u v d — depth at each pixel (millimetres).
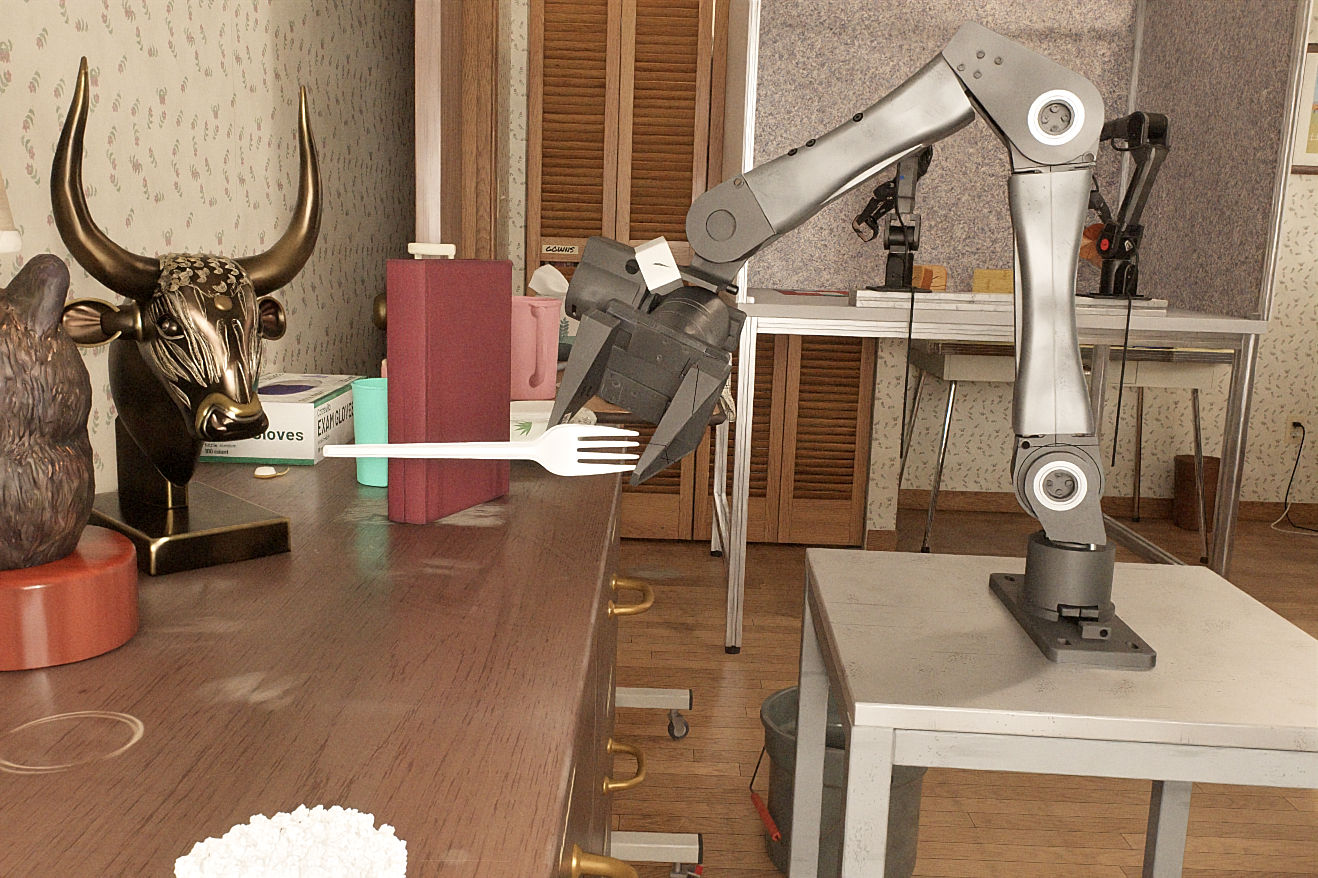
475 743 566
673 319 878
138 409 861
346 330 1867
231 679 635
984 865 1989
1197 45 3218
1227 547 2898
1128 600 962
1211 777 724
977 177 3687
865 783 735
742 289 2789
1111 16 3600
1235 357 2841
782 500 3989
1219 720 720
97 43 1025
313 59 1647
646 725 2507
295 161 1581
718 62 3738
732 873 1935
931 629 870
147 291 797
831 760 1829
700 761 2344
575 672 662
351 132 1858
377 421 1105
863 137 853
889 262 2797
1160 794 1094
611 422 1659
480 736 574
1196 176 3193
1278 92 2784
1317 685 785
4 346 621
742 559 2912
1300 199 4457
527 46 3729
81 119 744
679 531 4010
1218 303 3040
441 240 1591
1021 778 2321
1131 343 2810
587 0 3717
